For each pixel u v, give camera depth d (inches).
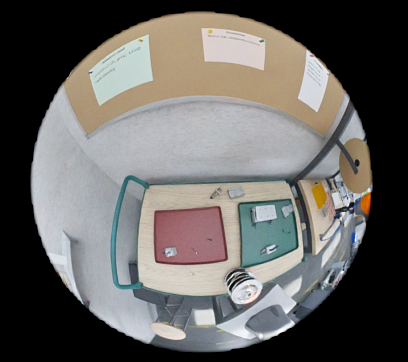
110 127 8.30
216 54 3.03
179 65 4.01
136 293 11.38
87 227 9.25
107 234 14.94
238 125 10.51
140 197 31.76
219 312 7.18
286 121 8.41
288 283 18.67
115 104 5.64
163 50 2.18
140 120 8.96
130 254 21.25
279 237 12.47
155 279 9.51
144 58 2.37
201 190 18.26
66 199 5.04
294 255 9.66
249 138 12.17
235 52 2.53
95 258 7.82
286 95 5.00
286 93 4.78
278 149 13.34
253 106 7.47
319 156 9.79
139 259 11.20
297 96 4.34
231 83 5.69
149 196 17.69
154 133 11.08
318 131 6.81
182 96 7.02
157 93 6.27
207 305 20.58
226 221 15.18
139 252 11.93
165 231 14.26
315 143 9.62
